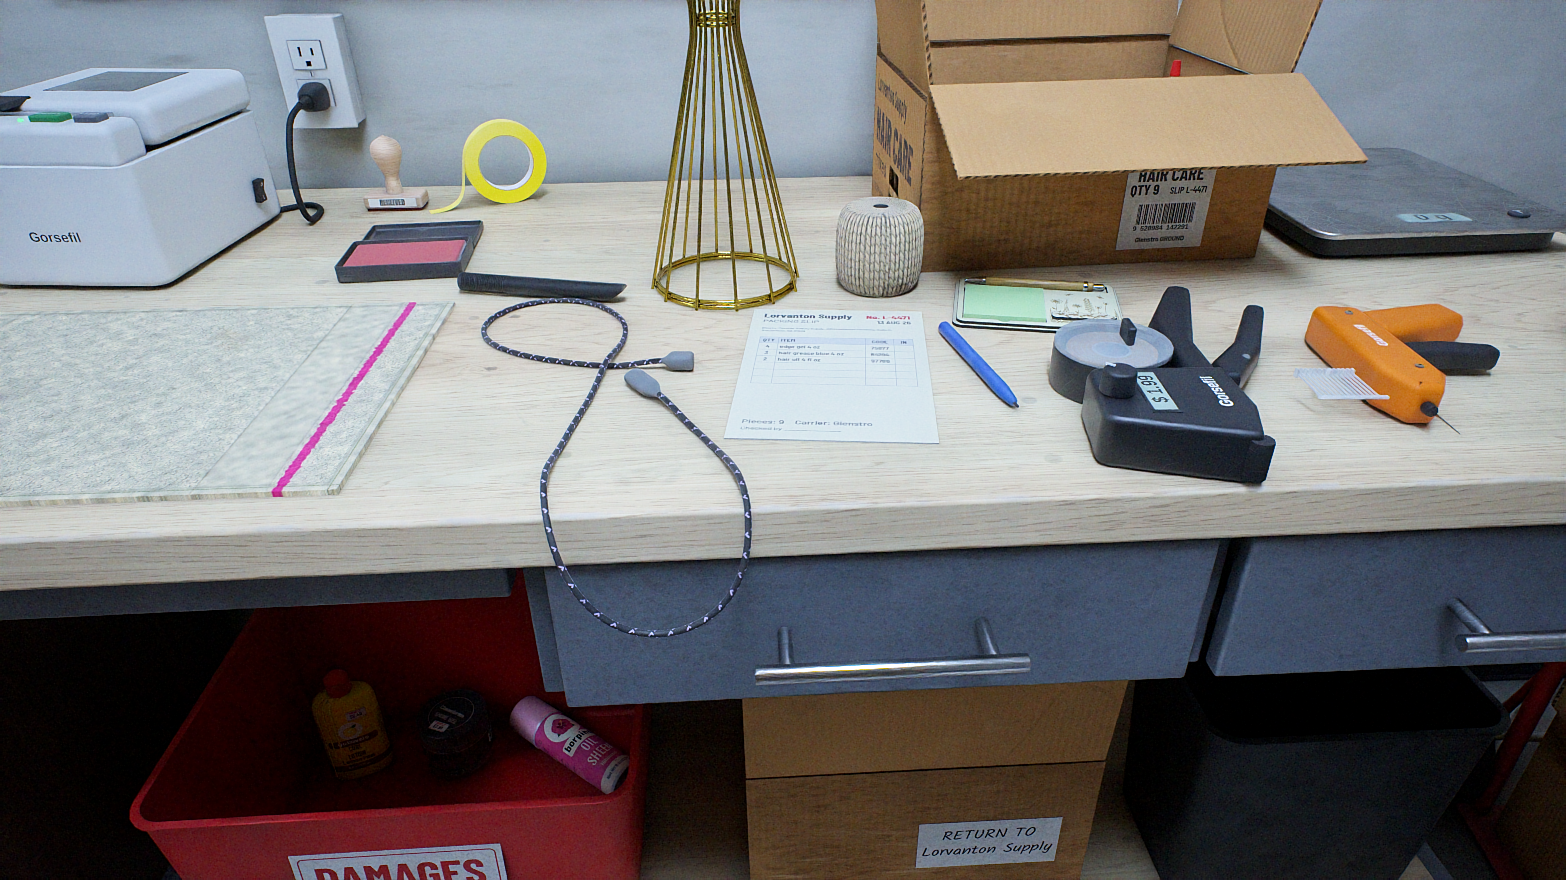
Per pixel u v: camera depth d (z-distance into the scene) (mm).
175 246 878
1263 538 613
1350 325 711
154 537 558
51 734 1072
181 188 885
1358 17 1134
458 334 788
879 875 1053
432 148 1148
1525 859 1360
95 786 1140
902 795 990
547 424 660
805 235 990
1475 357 695
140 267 857
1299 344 756
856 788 981
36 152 811
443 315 811
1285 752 938
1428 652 670
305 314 815
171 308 828
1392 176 1039
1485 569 635
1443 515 603
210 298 858
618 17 1088
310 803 1211
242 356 746
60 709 1087
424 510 573
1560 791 1297
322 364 733
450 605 1241
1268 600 638
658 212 1060
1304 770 955
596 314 821
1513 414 658
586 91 1126
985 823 1018
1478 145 1219
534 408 679
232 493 583
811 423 655
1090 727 949
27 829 1034
